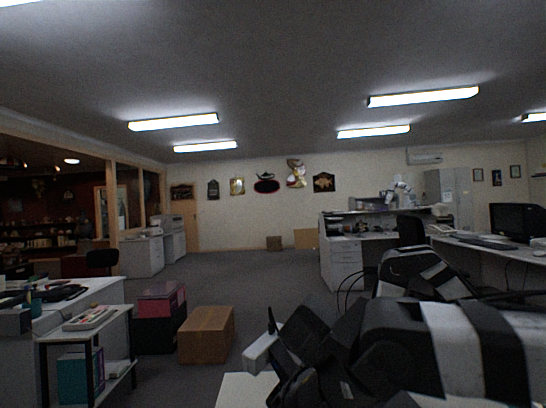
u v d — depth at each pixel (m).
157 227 4.397
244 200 5.786
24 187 6.024
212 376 1.565
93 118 2.741
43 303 1.415
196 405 1.345
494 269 2.532
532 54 1.992
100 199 6.123
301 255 4.802
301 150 5.269
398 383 0.181
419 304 0.222
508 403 0.157
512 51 1.929
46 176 6.002
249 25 1.462
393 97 2.568
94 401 1.182
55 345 1.286
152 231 4.222
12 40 1.459
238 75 2.023
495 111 3.428
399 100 2.569
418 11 1.437
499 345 0.158
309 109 2.893
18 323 1.095
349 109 2.979
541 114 3.586
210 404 1.345
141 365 1.722
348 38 1.641
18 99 2.190
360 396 0.207
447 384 0.170
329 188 5.677
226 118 3.015
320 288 2.974
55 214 5.984
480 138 5.223
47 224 5.981
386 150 5.648
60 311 1.304
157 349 1.837
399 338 0.186
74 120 2.764
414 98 2.549
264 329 2.101
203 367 1.658
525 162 5.518
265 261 4.505
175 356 1.800
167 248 4.784
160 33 1.481
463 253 2.706
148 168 5.032
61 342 1.174
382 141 4.895
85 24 1.372
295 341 0.242
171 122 2.816
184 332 1.696
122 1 1.238
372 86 2.389
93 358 1.225
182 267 4.457
